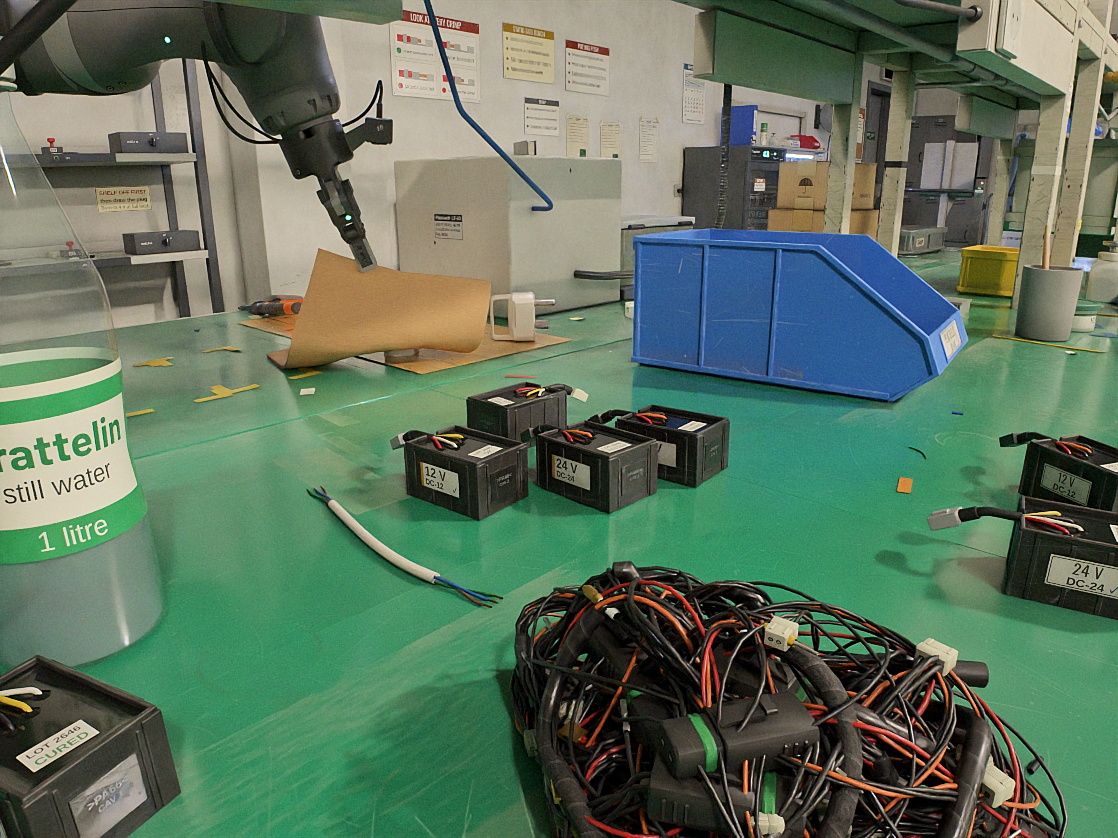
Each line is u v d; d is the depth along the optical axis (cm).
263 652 34.2
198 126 267.4
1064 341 101.5
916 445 60.8
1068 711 29.5
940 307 84.5
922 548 43.6
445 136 399.8
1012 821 19.3
